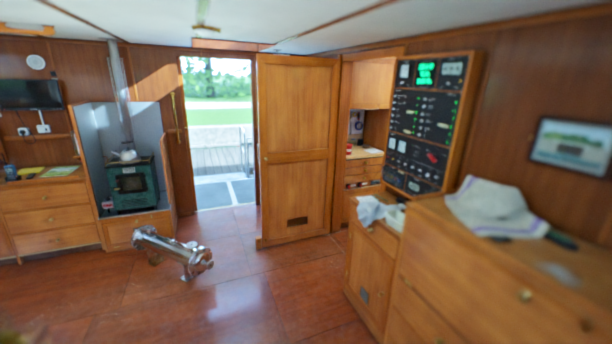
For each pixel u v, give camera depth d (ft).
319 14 3.974
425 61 5.013
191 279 7.612
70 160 8.886
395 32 5.231
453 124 4.588
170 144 9.933
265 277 7.781
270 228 9.008
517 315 2.828
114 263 8.147
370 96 9.147
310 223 9.608
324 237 9.842
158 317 6.390
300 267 8.240
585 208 3.267
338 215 9.988
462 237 3.321
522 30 3.708
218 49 9.573
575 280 2.624
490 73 4.164
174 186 10.453
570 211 3.406
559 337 2.495
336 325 6.335
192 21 4.802
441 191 4.497
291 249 9.091
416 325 4.294
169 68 9.183
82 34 6.955
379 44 6.521
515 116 3.893
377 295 5.802
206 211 11.441
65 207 7.961
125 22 5.102
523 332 2.788
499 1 3.069
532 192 3.783
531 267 2.792
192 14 4.245
